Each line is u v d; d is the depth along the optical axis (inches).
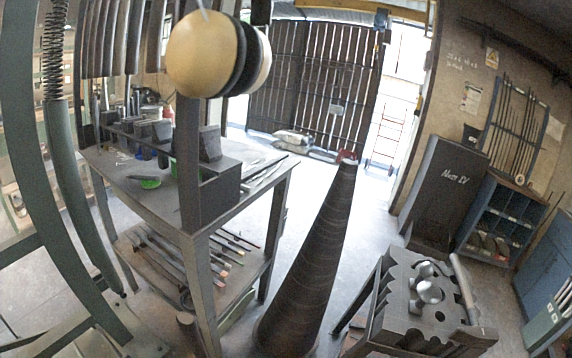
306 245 23.89
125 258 28.73
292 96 145.85
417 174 72.13
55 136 11.74
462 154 53.36
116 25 12.05
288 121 153.76
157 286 25.78
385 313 16.69
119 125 20.93
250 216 72.19
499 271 51.20
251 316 39.14
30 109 9.78
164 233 21.75
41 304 23.14
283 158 29.04
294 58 137.05
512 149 51.48
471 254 54.27
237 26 7.02
